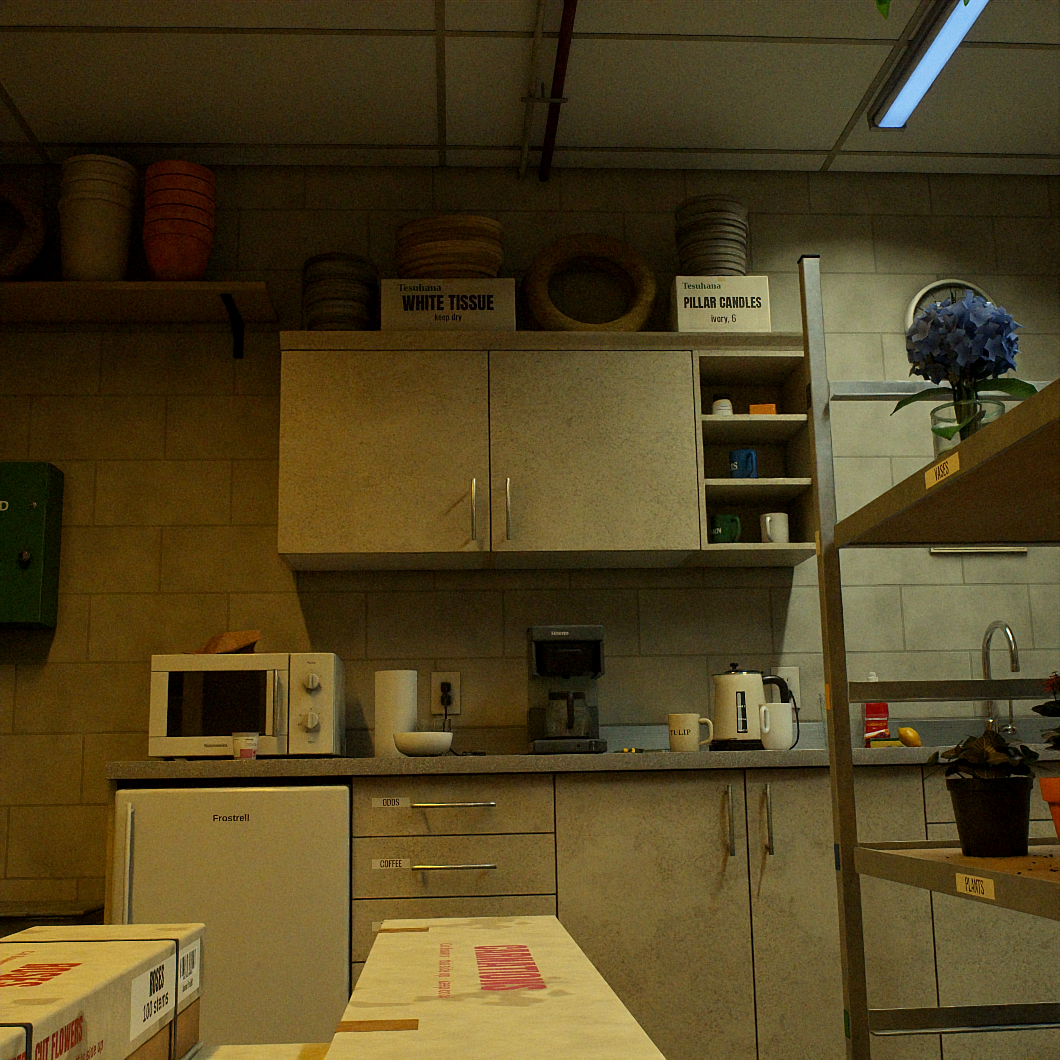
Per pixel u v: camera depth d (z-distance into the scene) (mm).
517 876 3010
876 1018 1912
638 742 3653
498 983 1301
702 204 3706
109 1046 1369
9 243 3837
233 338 3822
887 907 3048
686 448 3518
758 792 3082
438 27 3220
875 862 1822
